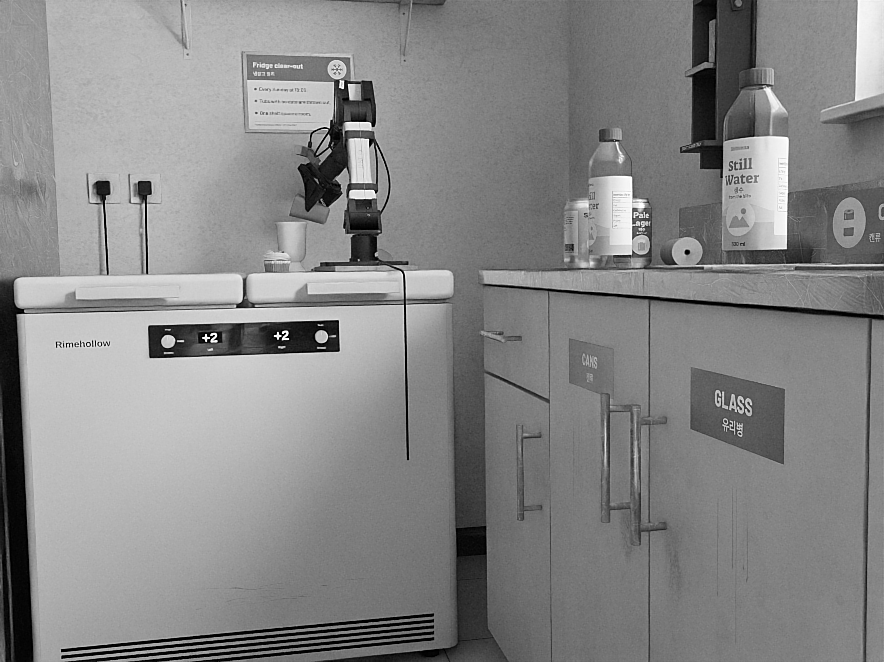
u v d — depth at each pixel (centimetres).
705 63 168.6
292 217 258.3
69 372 182.7
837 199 143.6
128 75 247.0
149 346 185.0
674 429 102.3
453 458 200.3
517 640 171.9
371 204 206.0
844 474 72.4
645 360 109.6
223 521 190.8
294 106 255.5
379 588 198.5
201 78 250.7
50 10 242.1
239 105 253.2
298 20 254.6
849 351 71.3
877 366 68.1
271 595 194.0
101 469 185.3
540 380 152.1
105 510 186.0
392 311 194.5
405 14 259.7
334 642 197.4
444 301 198.1
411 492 198.3
